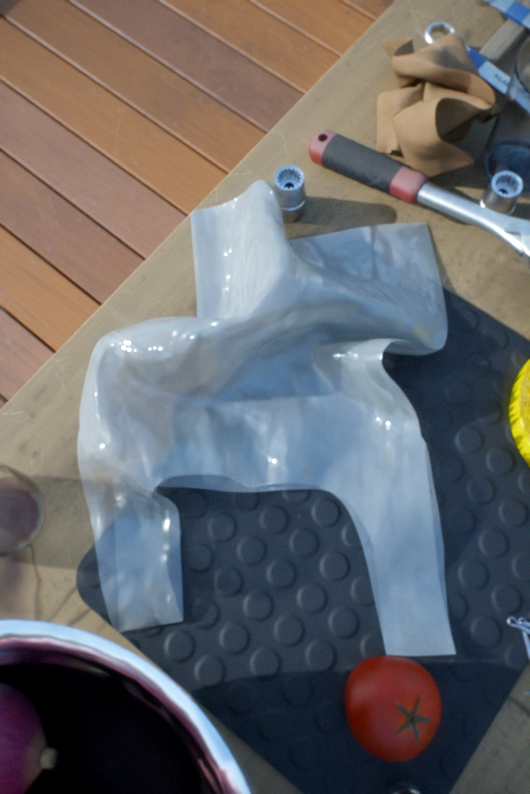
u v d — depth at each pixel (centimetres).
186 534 50.7
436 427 52.5
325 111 62.9
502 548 49.4
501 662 47.0
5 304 147.7
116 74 166.4
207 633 48.4
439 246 58.0
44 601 50.0
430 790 44.7
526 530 49.7
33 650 36.2
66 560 50.9
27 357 143.5
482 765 45.5
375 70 64.2
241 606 48.9
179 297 57.5
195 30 169.7
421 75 55.0
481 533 49.8
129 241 151.4
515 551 49.3
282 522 50.7
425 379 53.8
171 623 48.7
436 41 61.1
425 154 56.2
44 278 149.3
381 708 41.1
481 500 50.6
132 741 41.6
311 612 48.5
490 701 46.2
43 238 152.6
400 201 59.6
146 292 57.8
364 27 167.9
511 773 45.2
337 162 58.2
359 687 42.4
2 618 49.8
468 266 57.3
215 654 47.9
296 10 170.6
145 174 156.9
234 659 47.8
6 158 159.9
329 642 47.9
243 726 46.4
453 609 48.2
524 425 49.6
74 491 52.6
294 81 163.6
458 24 65.5
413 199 55.8
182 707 33.6
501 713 46.4
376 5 169.9
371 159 57.0
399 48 58.3
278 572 49.5
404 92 58.2
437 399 53.2
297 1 171.5
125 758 41.6
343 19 169.0
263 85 163.5
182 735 35.2
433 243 58.1
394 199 59.7
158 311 57.2
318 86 63.9
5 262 151.0
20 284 149.1
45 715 42.2
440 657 47.2
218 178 155.7
